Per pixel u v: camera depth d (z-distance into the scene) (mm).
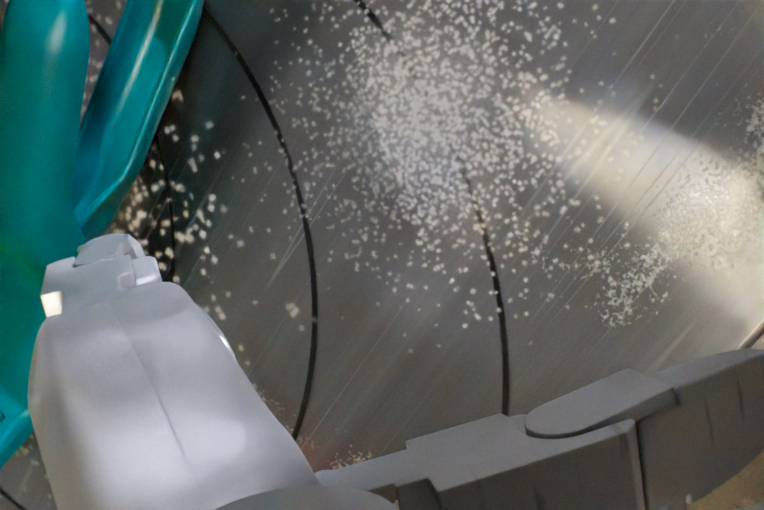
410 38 317
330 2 328
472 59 309
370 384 353
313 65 336
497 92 307
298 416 372
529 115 304
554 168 304
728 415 182
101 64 382
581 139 298
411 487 163
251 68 349
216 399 158
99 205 359
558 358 317
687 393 177
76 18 292
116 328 176
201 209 373
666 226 291
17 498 471
